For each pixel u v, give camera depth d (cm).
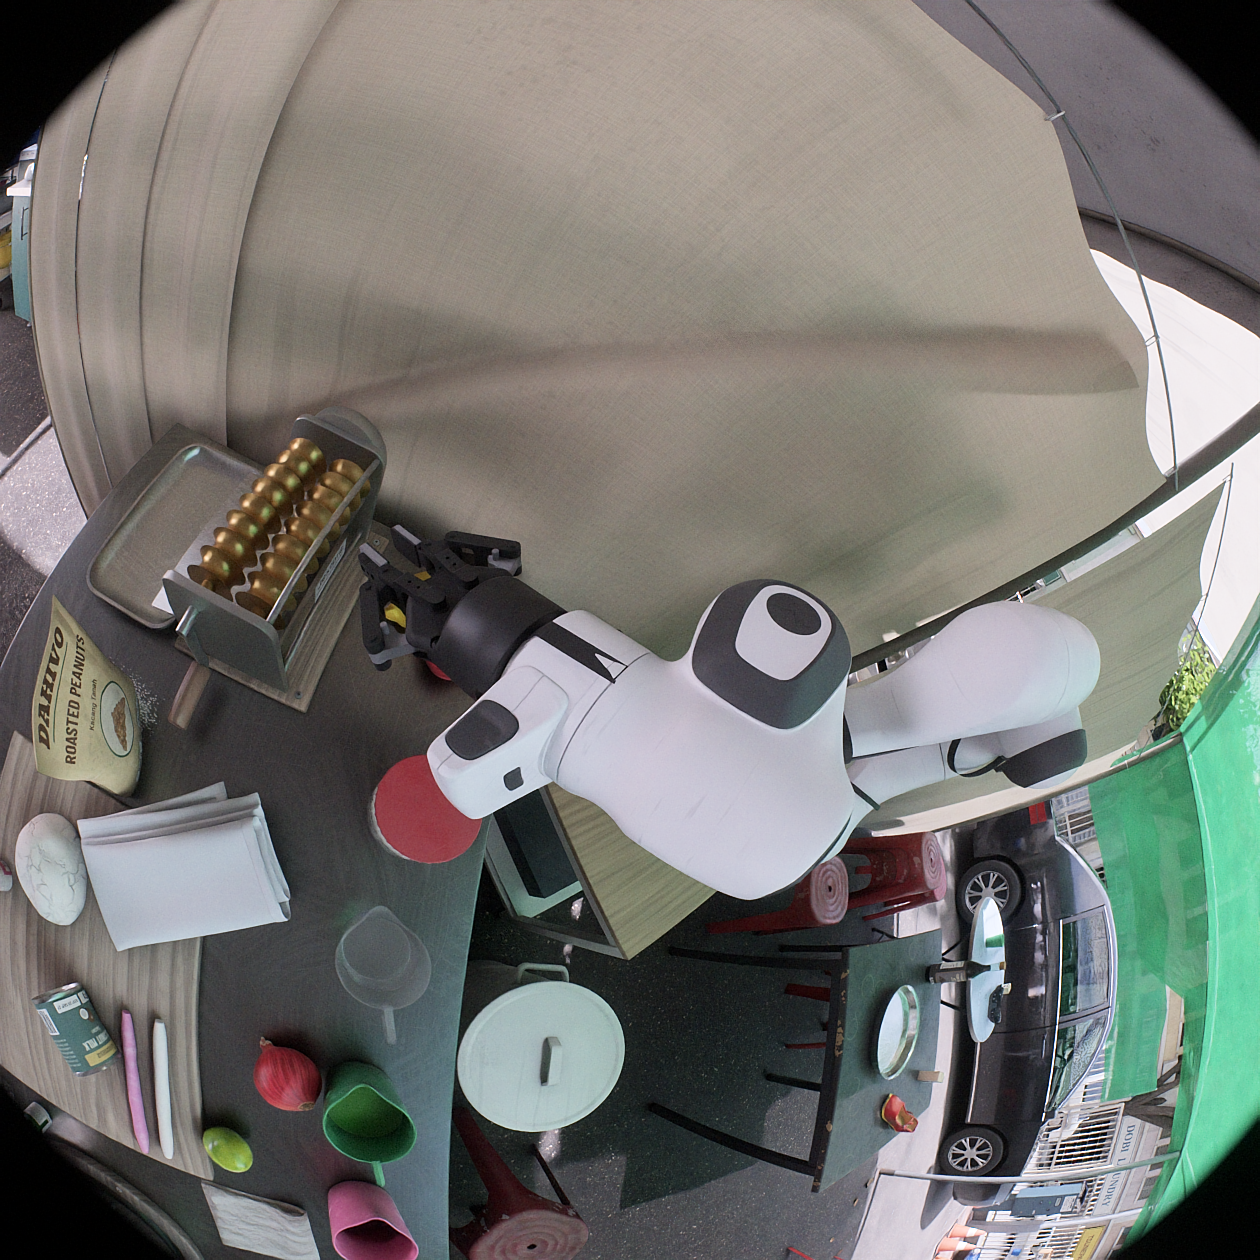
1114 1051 149.0
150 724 28.1
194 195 16.2
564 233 33.5
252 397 46.1
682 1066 111.8
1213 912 60.8
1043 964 193.3
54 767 11.8
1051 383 35.1
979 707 27.5
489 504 64.0
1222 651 87.1
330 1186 12.6
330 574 42.1
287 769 37.7
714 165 26.2
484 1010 62.7
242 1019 20.9
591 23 13.2
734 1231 66.8
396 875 40.3
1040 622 26.2
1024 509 52.0
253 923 23.6
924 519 58.1
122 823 19.5
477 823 38.0
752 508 59.6
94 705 17.9
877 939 205.6
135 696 26.5
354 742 44.0
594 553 69.5
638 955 127.7
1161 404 74.4
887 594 73.8
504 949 105.3
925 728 30.9
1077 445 39.1
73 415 32.3
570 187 28.9
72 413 31.8
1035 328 33.6
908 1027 84.5
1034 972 195.3
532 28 13.2
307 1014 26.0
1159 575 52.1
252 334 37.0
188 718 28.8
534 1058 61.3
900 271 32.8
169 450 37.1
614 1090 95.5
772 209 29.6
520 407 49.9
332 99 14.6
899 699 33.2
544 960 110.0
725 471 54.4
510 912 101.1
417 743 48.9
